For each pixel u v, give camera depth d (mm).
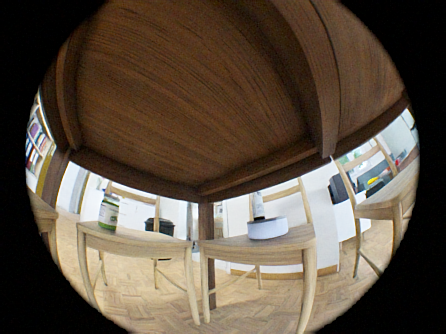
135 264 628
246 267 698
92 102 134
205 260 340
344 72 64
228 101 201
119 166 346
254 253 243
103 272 182
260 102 203
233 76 159
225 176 466
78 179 1706
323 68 66
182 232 1581
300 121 240
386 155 180
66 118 91
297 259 165
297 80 129
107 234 169
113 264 424
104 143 253
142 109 192
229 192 505
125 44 76
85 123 169
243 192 454
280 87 172
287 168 362
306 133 277
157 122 227
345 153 226
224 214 1093
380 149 229
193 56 126
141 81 142
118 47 74
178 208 1768
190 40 103
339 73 69
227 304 293
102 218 226
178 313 175
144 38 81
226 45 114
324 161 274
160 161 364
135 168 399
